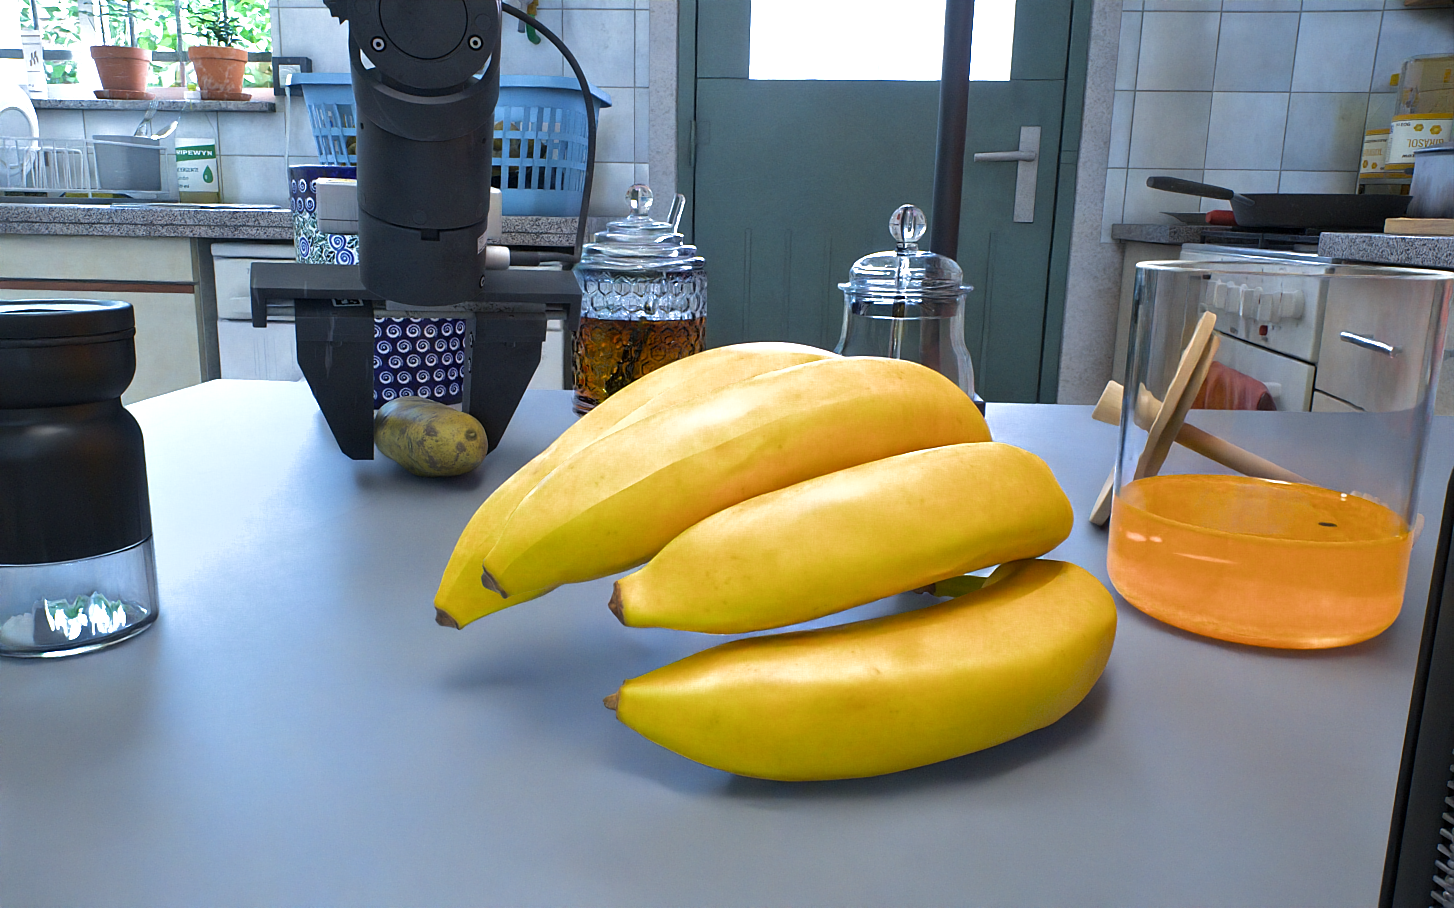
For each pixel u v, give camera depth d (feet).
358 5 1.400
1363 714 0.995
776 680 0.818
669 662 1.075
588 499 0.875
